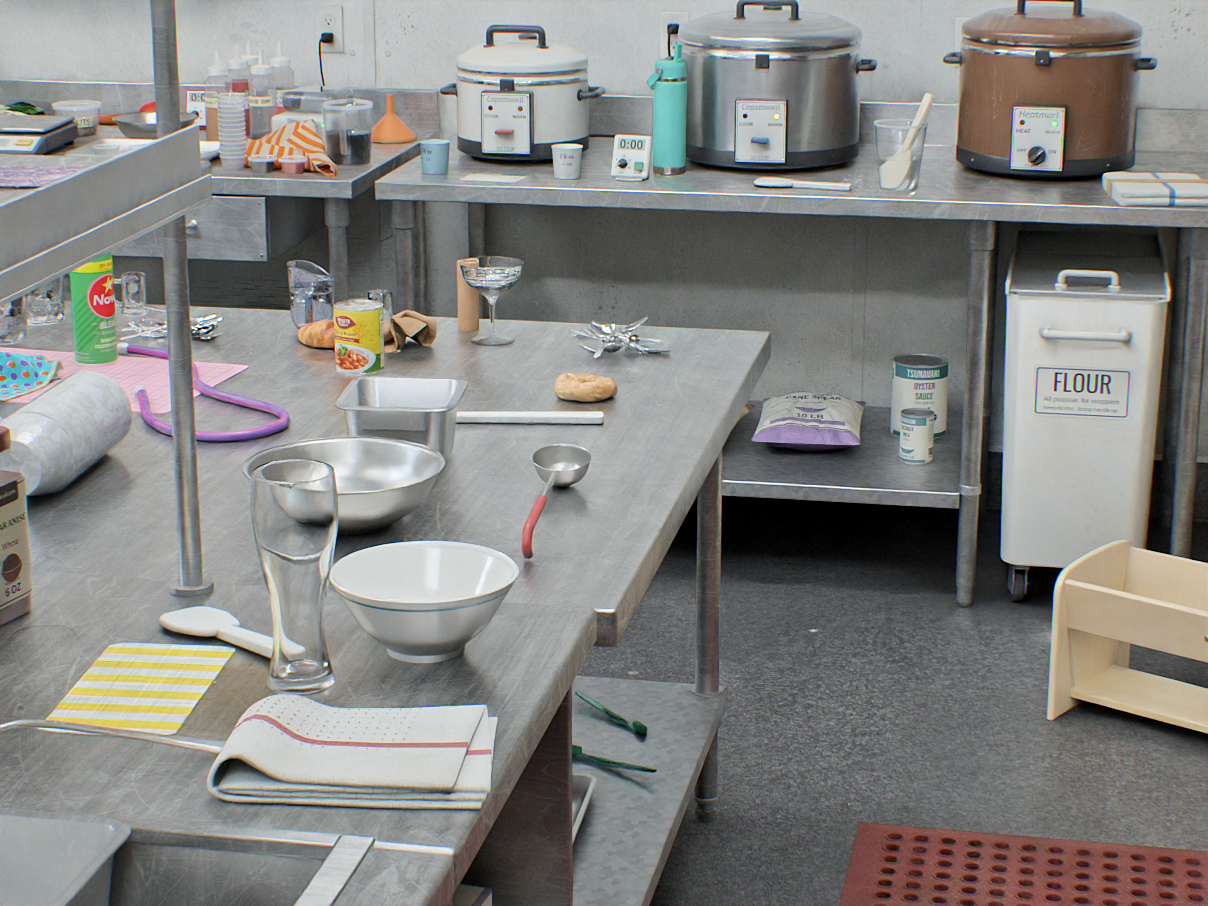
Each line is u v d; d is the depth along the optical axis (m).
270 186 5.254
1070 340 5.027
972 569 5.222
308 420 3.470
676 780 3.768
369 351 3.724
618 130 5.825
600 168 5.373
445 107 5.925
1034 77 5.122
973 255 5.035
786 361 5.934
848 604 5.267
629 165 5.205
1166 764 4.427
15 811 2.068
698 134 5.332
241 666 2.416
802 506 5.960
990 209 4.969
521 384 3.671
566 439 3.373
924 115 5.088
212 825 2.048
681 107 5.249
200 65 6.016
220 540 2.936
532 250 5.981
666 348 3.896
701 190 5.098
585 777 3.721
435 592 2.516
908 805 4.253
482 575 2.500
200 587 2.623
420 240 5.949
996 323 5.809
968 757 4.458
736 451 5.492
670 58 5.471
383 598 2.498
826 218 5.819
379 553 2.512
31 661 2.430
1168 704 4.593
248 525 2.993
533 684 2.369
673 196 5.089
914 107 5.675
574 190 5.126
